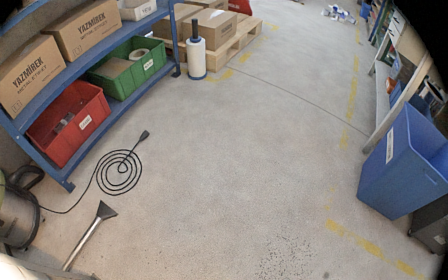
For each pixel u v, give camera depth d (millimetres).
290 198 1017
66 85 726
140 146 1158
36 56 594
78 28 692
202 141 1165
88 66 775
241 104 1285
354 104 1323
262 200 1016
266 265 881
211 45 1285
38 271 460
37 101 671
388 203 855
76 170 1098
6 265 324
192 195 1032
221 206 1006
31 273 407
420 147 750
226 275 867
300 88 1367
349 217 960
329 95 1349
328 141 1167
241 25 1522
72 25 655
